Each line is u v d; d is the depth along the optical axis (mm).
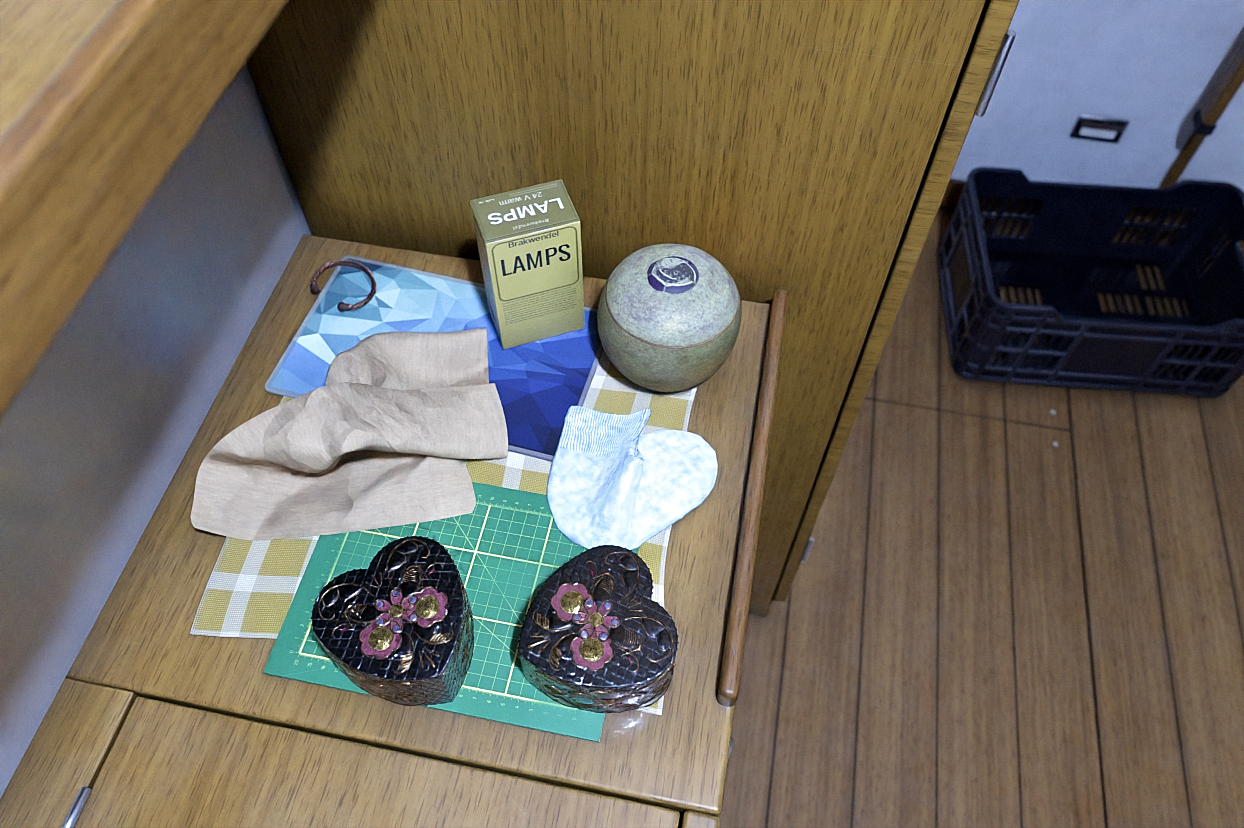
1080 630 1459
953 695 1402
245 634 664
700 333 702
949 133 684
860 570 1516
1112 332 1581
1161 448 1646
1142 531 1555
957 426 1672
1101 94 1706
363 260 863
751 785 1330
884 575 1511
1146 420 1679
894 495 1593
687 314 698
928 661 1431
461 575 687
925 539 1547
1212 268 1765
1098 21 1597
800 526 1215
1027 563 1522
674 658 602
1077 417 1683
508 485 733
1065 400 1704
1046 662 1430
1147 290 1833
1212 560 1525
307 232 916
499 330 783
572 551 697
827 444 1068
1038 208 1806
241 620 670
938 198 734
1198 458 1635
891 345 1776
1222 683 1412
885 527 1559
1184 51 1610
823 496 1139
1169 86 1668
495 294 744
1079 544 1542
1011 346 1640
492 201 721
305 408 683
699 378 740
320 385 784
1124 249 1863
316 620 609
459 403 737
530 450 748
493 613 670
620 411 772
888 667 1426
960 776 1336
